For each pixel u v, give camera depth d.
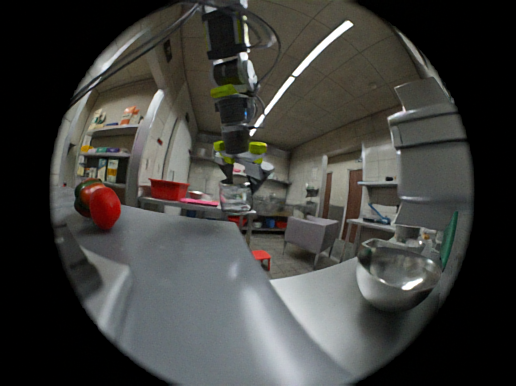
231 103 0.204
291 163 3.938
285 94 1.610
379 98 0.986
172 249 0.131
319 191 2.655
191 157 3.069
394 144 0.101
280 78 1.285
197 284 0.086
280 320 0.060
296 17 0.324
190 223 0.260
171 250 0.128
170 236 0.166
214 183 3.335
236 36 0.105
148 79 0.932
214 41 0.112
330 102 1.537
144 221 0.188
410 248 0.226
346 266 0.298
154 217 0.231
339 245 2.738
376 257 0.219
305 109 1.896
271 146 3.830
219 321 0.053
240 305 0.073
